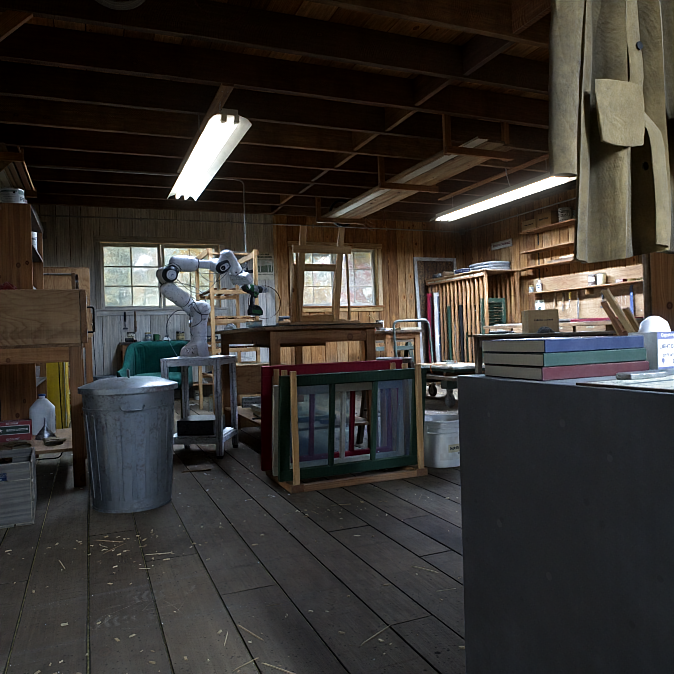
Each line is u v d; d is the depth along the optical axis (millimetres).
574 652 876
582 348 984
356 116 5273
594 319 6327
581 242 1075
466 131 5714
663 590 733
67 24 3773
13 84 4241
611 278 7112
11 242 4161
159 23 3454
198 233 8448
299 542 2323
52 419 3864
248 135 5523
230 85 4222
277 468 3261
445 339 9201
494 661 1057
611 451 804
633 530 774
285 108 5023
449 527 2429
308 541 2323
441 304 9302
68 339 3310
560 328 6762
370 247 9454
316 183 7090
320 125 5143
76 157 6079
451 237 10051
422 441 3336
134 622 1684
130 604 1803
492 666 1063
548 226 7886
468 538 1122
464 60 4225
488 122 5814
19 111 4797
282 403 3075
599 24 1113
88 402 2796
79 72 4411
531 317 5171
